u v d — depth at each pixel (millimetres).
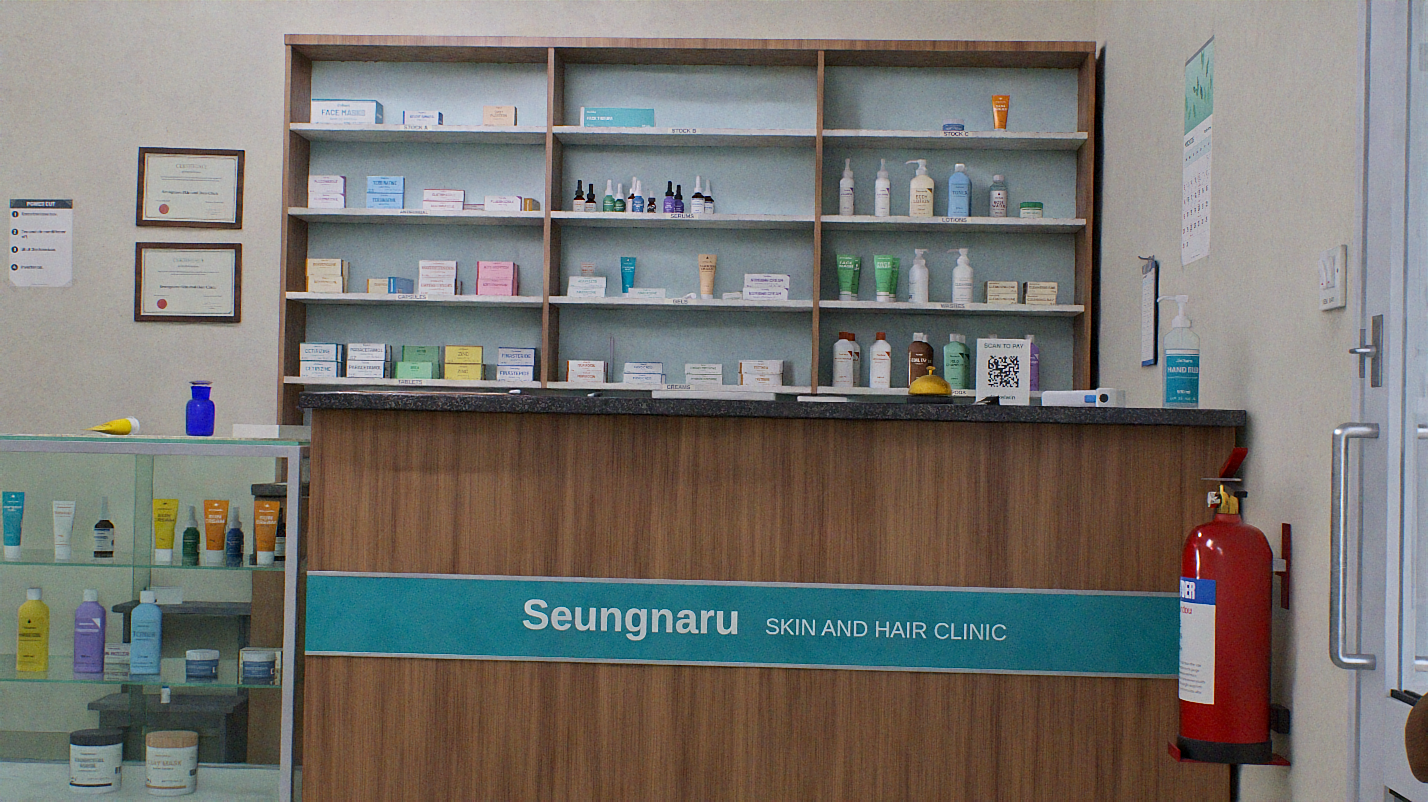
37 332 5684
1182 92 4150
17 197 5695
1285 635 3145
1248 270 3471
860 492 3497
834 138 5374
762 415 3420
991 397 3496
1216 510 3208
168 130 5674
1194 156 3997
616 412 3435
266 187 5654
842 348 5399
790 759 3495
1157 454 3469
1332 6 2933
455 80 5609
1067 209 5504
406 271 5607
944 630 3480
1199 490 3464
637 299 5351
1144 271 4471
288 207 5411
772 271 5548
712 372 5459
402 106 5617
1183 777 3456
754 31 5582
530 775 3521
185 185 5661
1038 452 3481
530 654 3521
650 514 3518
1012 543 3480
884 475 3496
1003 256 5511
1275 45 3299
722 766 3502
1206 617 3085
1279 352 3224
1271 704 3153
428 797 3531
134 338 5668
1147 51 4615
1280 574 3123
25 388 5683
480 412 3539
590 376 5398
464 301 5389
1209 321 3810
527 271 5587
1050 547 3476
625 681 3515
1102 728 3465
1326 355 2924
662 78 5576
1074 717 3468
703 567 3511
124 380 5667
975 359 5510
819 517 3501
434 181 5607
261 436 3798
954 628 3479
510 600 3525
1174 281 4197
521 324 5585
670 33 5596
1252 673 3072
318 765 3543
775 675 3500
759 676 3501
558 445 3530
